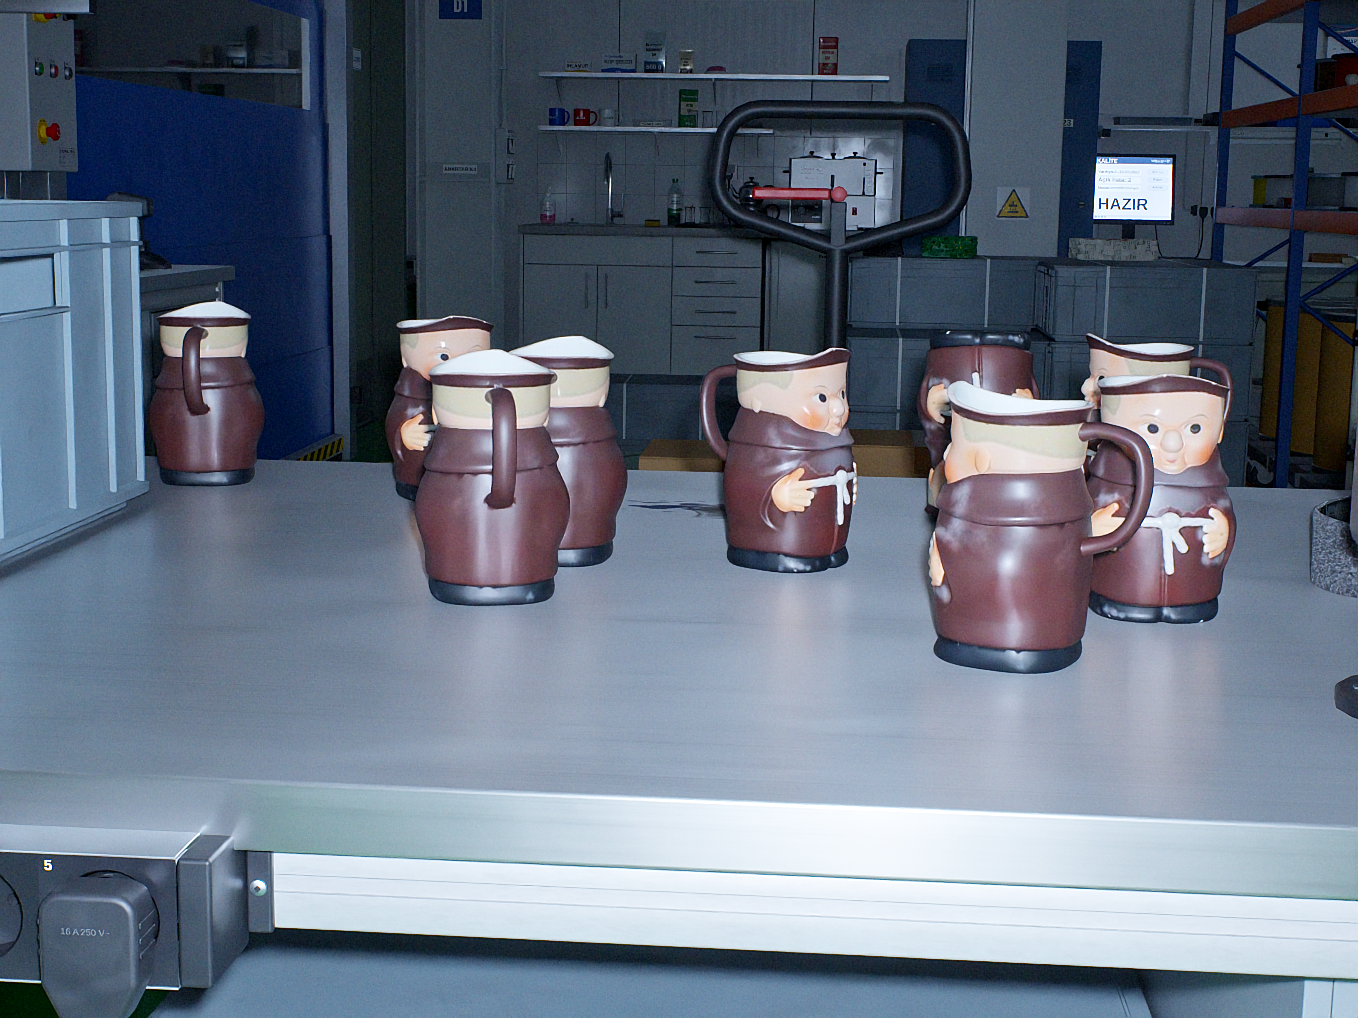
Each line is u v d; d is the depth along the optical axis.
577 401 1.219
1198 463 1.087
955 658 0.991
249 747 0.830
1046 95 7.186
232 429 1.530
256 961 1.236
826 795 0.777
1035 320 6.257
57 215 1.250
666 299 9.488
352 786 0.782
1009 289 6.241
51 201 1.405
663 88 9.884
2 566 1.207
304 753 0.822
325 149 7.608
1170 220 9.595
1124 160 9.595
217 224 6.322
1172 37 9.639
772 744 0.847
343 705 0.899
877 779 0.799
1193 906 0.781
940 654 1.000
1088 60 9.198
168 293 4.013
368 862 0.807
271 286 6.920
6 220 1.174
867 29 9.755
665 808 0.772
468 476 1.100
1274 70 9.623
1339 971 0.780
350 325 7.748
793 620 1.092
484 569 1.108
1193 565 1.089
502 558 1.109
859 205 9.485
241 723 0.866
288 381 7.146
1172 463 1.081
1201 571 1.092
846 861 0.769
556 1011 1.168
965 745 0.850
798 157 9.874
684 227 9.470
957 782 0.797
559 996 1.190
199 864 0.760
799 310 9.423
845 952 0.796
